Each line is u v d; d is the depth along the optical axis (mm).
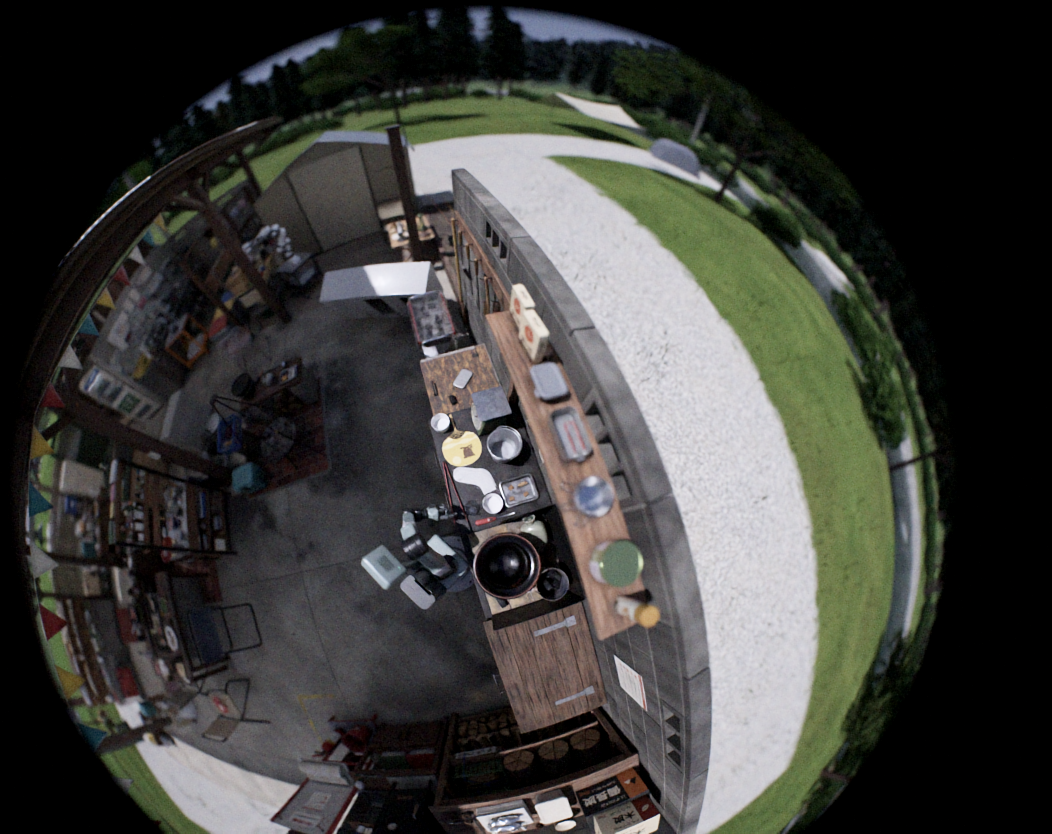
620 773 932
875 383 2243
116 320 1285
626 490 944
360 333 2958
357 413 2729
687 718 588
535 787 988
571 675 1497
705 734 540
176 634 1509
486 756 1407
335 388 2799
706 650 622
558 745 1360
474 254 1500
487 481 1750
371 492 2558
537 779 1208
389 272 2198
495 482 1758
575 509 882
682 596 665
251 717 1952
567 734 1441
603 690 1463
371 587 2375
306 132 12294
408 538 1225
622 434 778
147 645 1397
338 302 2378
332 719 1992
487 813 846
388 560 1081
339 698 2114
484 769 1300
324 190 2295
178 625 1592
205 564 2362
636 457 751
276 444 2398
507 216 1014
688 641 633
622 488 945
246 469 2307
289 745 1905
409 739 1738
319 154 1661
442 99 13018
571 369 962
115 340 1354
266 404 2571
